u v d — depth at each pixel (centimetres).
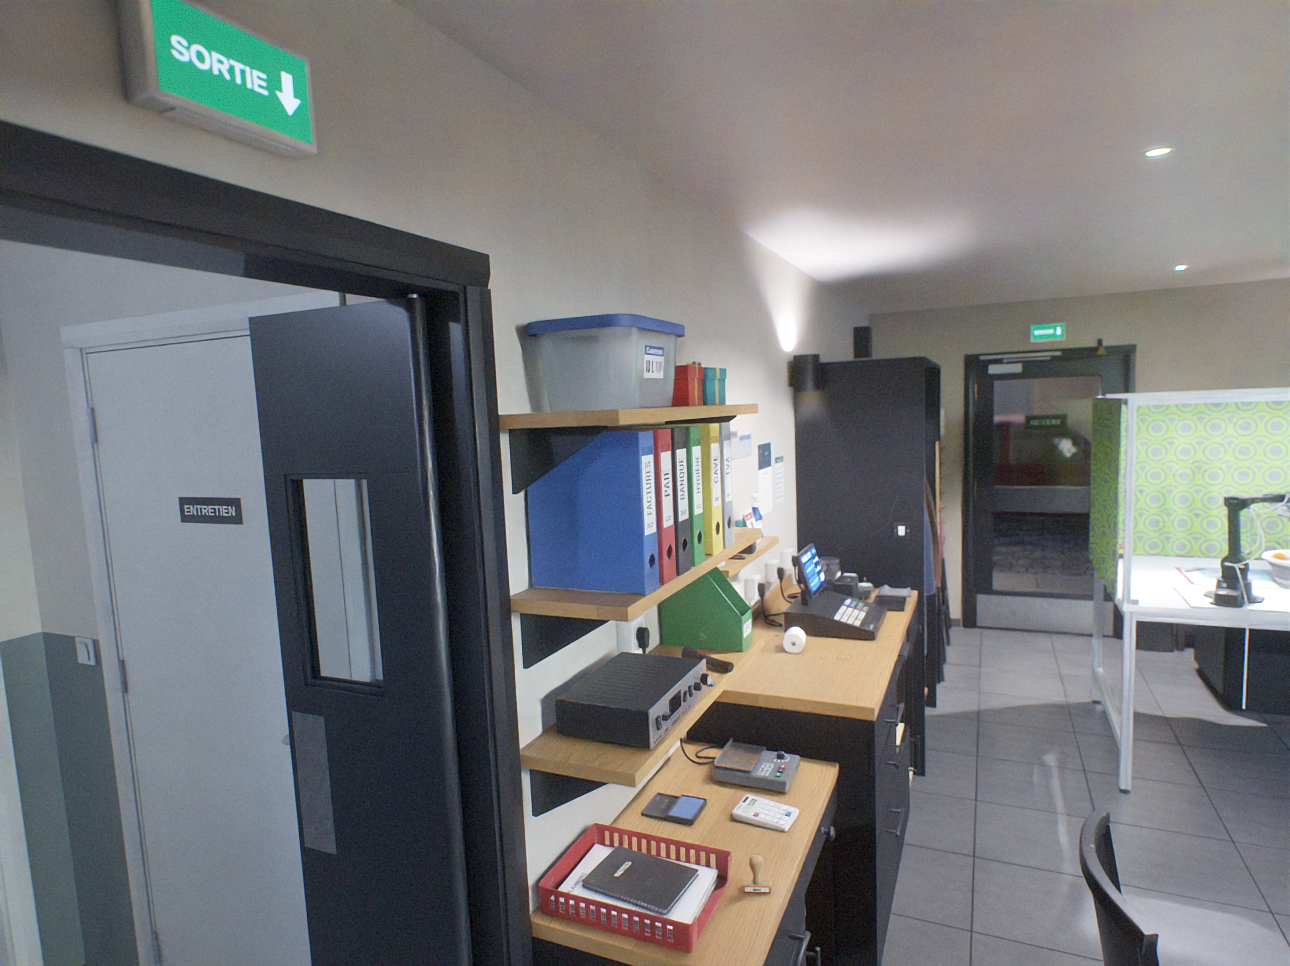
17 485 232.5
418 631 142.1
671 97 162.6
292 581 154.3
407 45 123.6
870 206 262.2
